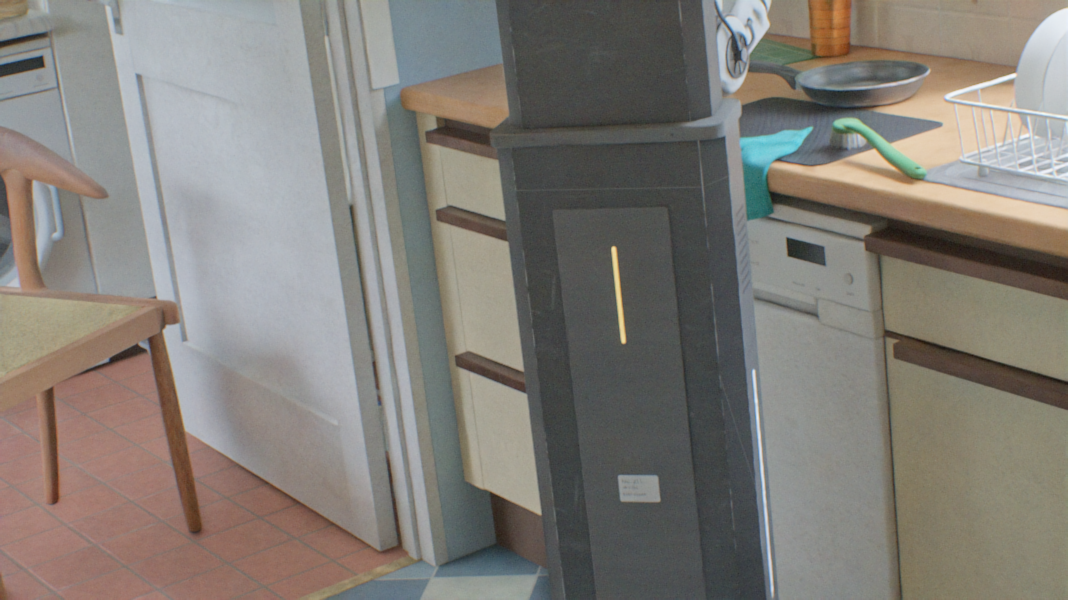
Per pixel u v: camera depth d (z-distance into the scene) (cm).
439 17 369.3
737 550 234.3
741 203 228.3
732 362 228.2
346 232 381.2
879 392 284.0
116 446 472.4
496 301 364.0
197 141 427.1
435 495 388.6
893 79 325.2
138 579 401.7
